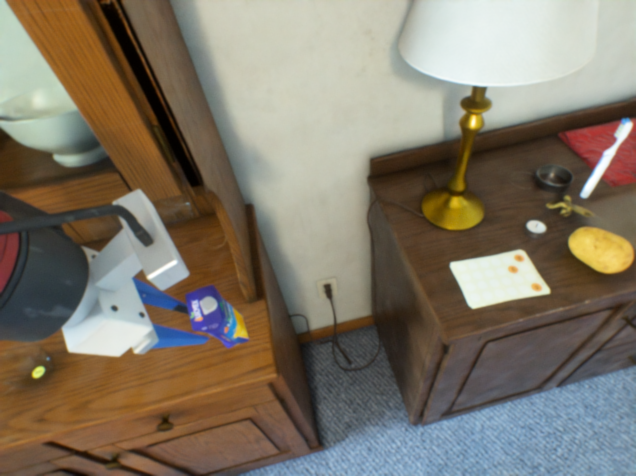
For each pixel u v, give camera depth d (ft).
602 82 3.054
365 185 3.301
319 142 2.858
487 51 1.519
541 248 2.451
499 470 4.012
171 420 2.477
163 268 0.897
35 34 1.059
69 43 1.093
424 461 4.139
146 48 1.290
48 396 2.135
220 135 2.627
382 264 3.492
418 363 3.029
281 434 3.299
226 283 2.532
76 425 2.014
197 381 2.103
